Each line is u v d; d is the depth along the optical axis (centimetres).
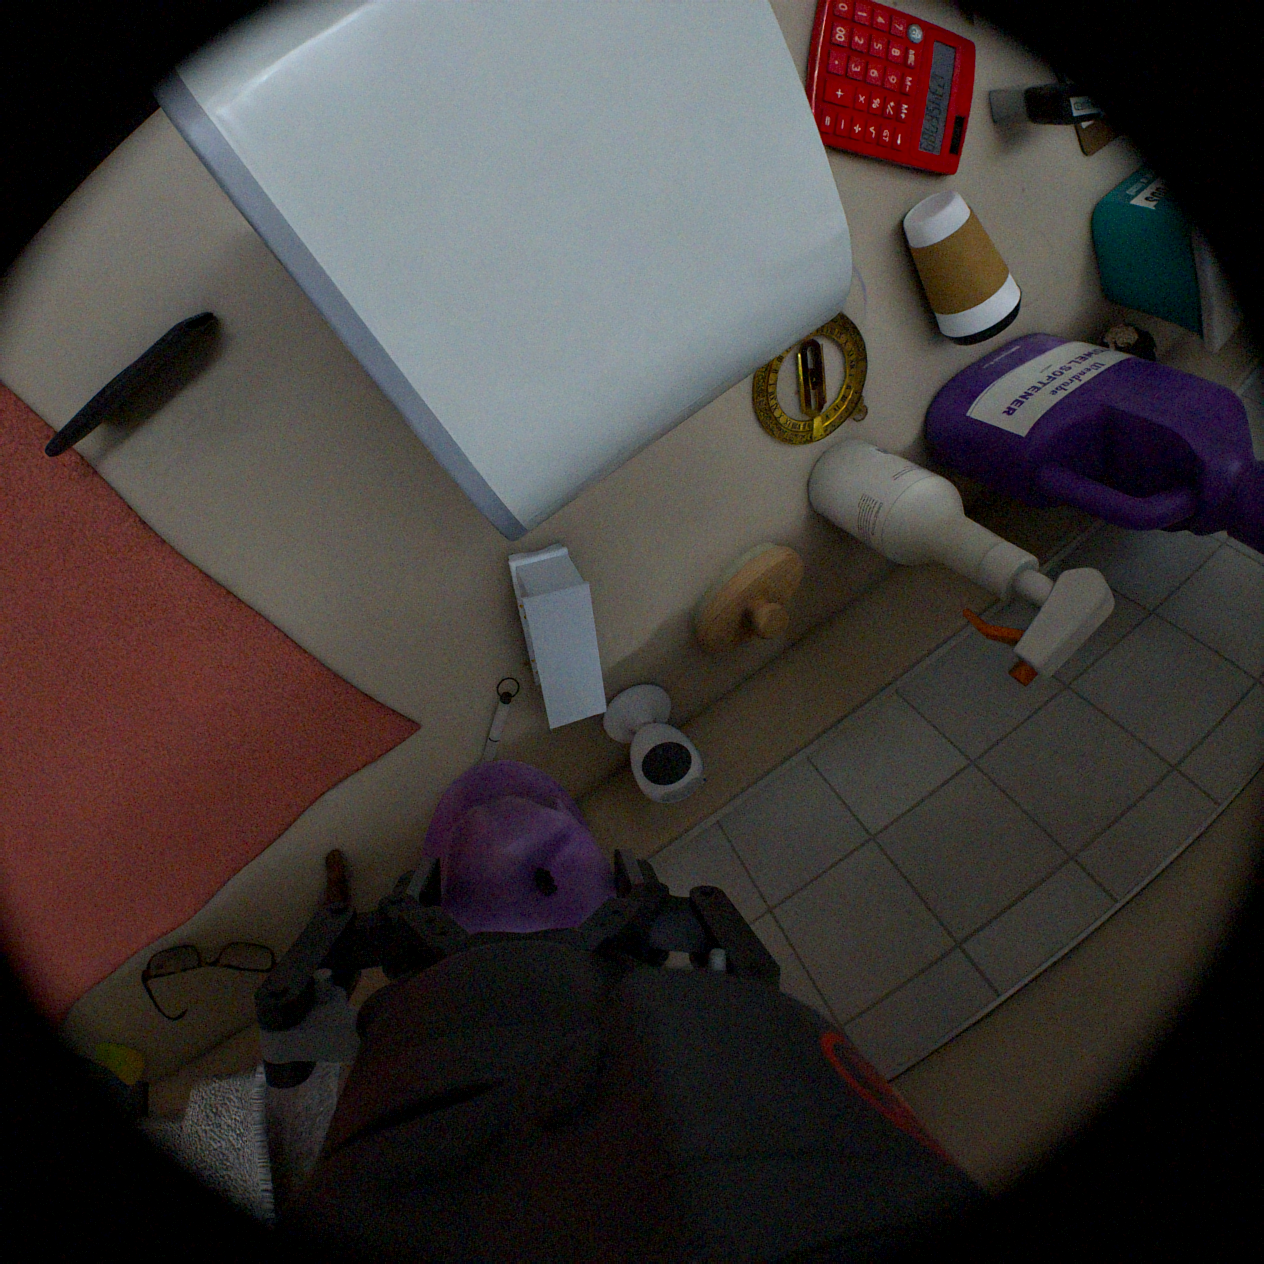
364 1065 10.1
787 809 52.3
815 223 17.9
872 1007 39.4
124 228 28.3
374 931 18.9
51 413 31.4
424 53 12.7
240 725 45.7
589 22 13.3
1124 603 47.3
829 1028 7.7
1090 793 40.4
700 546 52.0
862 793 49.8
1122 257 46.8
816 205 17.6
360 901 60.7
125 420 33.2
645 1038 6.4
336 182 13.6
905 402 51.3
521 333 16.9
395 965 19.1
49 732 40.4
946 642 54.0
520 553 46.0
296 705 46.4
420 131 13.6
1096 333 54.6
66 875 46.9
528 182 15.0
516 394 17.7
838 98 35.6
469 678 51.0
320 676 45.8
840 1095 5.8
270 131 12.5
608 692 57.1
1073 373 44.2
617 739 59.7
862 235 42.3
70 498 33.6
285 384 35.5
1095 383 42.3
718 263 17.6
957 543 40.4
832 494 49.2
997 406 46.3
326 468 38.9
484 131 14.0
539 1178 5.6
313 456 38.2
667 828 55.9
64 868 46.5
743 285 18.2
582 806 62.7
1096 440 42.2
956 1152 31.9
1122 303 50.7
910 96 36.5
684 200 16.4
